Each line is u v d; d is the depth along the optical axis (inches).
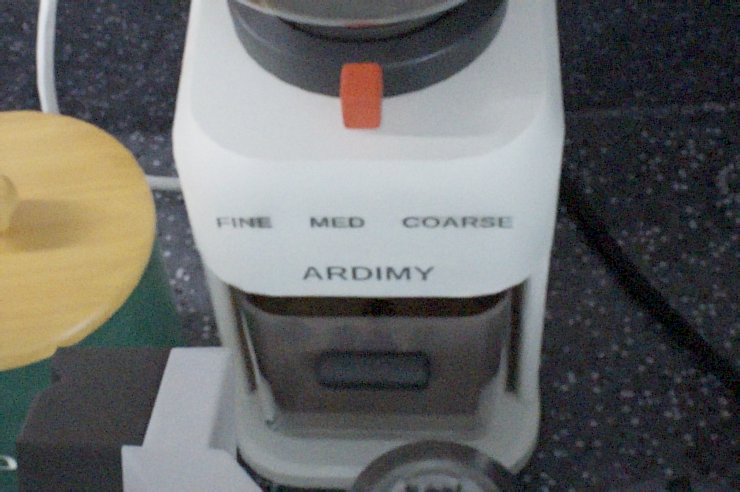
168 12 24.54
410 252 17.51
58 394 4.31
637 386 22.81
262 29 17.21
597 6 24.29
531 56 17.43
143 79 25.89
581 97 26.12
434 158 16.56
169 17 24.63
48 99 22.28
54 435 4.10
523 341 20.49
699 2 24.20
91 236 18.56
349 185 16.75
